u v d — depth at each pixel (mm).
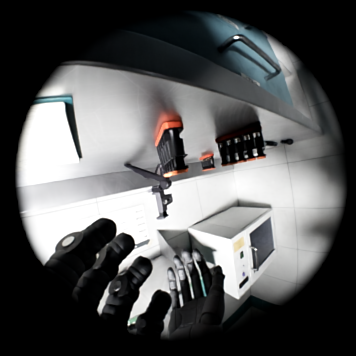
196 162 981
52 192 522
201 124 231
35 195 484
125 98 121
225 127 273
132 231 703
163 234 800
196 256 242
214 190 1073
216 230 772
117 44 84
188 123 215
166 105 149
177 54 115
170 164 237
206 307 165
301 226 852
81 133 169
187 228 897
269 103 220
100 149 256
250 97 181
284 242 952
